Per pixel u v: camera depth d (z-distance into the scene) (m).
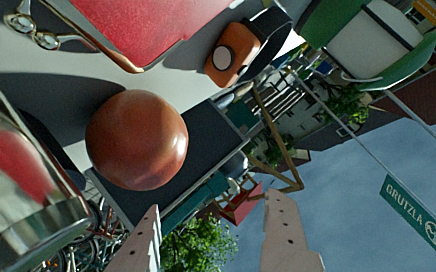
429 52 0.252
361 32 0.269
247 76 0.292
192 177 0.726
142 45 0.097
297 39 0.403
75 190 0.055
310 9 0.283
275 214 0.088
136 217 0.614
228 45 0.172
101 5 0.067
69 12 0.063
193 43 0.160
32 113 0.108
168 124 0.126
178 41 0.116
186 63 0.177
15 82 0.090
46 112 0.114
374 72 0.283
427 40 0.244
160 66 0.154
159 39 0.102
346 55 0.294
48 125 0.123
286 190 3.706
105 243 2.742
